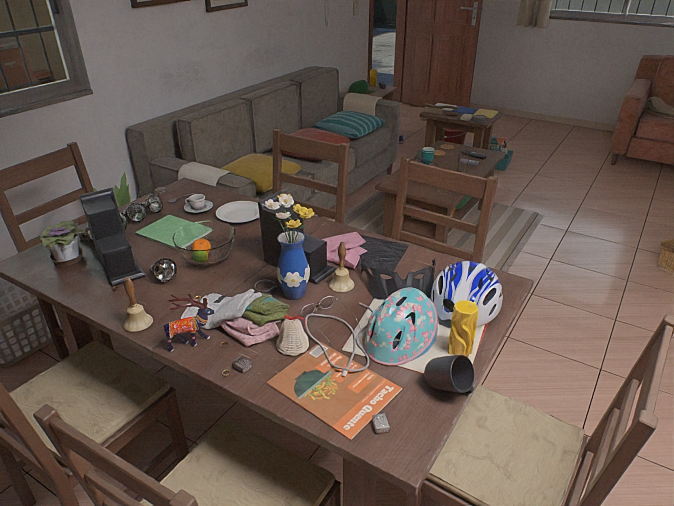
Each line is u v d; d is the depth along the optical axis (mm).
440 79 5772
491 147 4572
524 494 1409
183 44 3293
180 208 2189
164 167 3031
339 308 1615
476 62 5736
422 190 3133
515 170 4486
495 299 1510
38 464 1546
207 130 3114
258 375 1374
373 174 4070
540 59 5388
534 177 4362
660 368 1159
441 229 3136
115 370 1806
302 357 1425
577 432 1585
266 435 2153
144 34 3042
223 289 1700
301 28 4224
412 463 1149
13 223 2165
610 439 1377
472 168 3416
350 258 1848
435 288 1560
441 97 5865
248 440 1560
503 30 5449
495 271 1787
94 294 1678
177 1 3142
